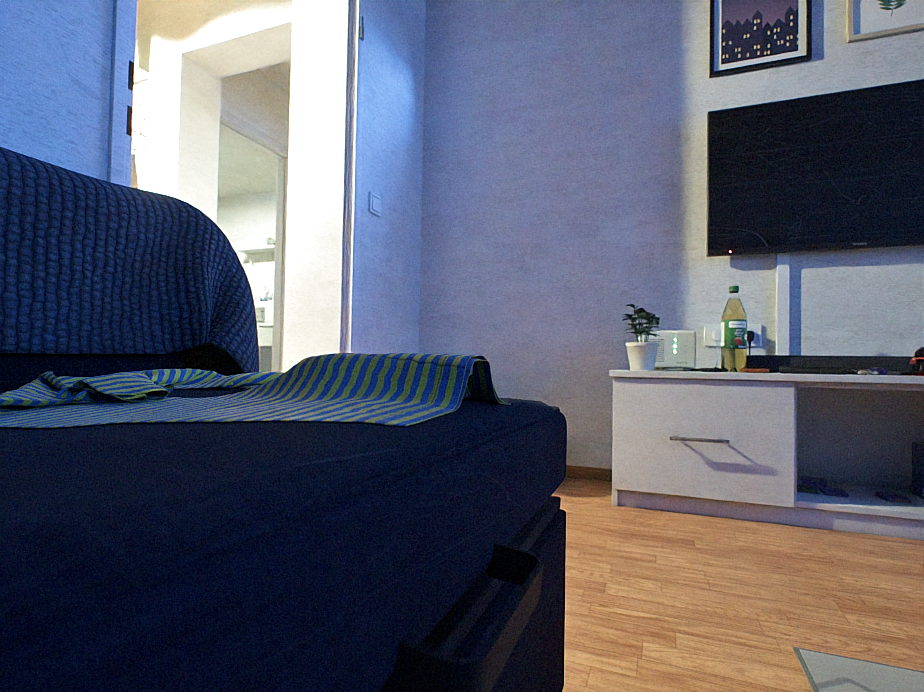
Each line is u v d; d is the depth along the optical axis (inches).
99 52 41.06
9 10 35.41
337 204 74.51
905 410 66.73
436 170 94.79
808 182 70.62
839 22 71.94
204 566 5.62
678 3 79.97
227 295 35.79
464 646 13.36
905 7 68.90
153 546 5.52
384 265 83.18
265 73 137.84
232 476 7.70
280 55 98.95
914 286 67.86
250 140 136.36
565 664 31.12
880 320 69.11
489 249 90.40
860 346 69.85
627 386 65.85
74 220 27.68
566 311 84.98
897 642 34.34
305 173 76.86
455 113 93.71
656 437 64.36
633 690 28.73
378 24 80.91
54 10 38.01
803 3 73.38
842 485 67.70
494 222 90.21
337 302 73.97
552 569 22.75
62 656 4.14
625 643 33.61
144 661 4.66
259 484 7.55
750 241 73.03
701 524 59.53
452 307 92.71
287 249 77.68
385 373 18.10
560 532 24.49
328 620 7.20
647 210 80.71
